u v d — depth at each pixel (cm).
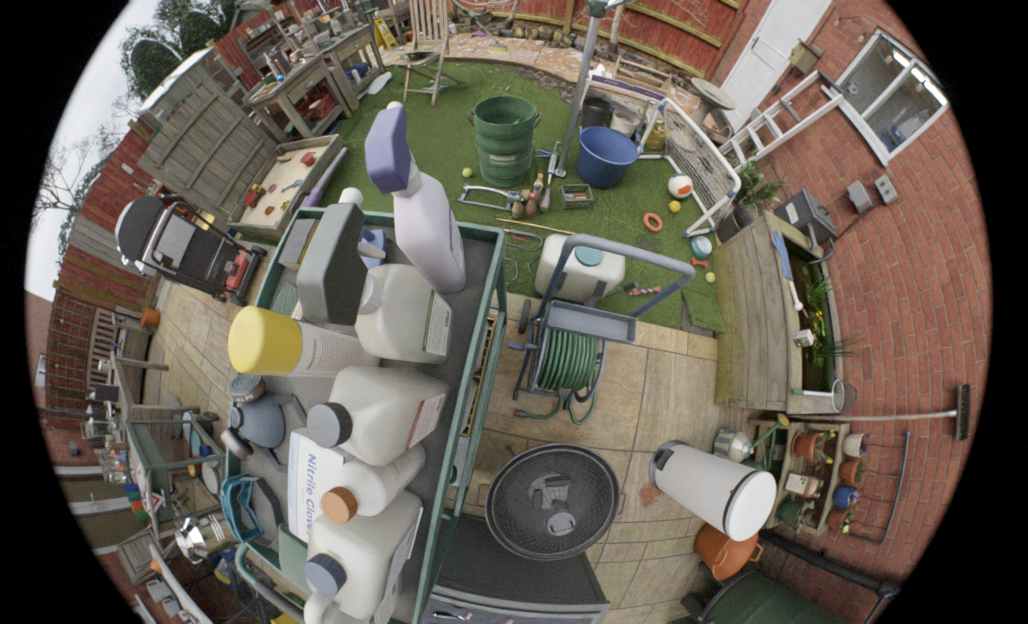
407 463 26.3
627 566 86.1
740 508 47.1
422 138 173.5
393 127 15.3
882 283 40.0
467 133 174.0
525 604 45.3
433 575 36.7
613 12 187.6
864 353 49.2
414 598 24.0
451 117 182.7
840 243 70.5
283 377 35.6
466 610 42.9
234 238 151.4
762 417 107.7
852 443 37.9
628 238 145.4
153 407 56.9
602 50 224.6
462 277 37.2
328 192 158.8
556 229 142.6
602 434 111.7
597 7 51.8
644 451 108.3
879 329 40.8
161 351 114.2
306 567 11.2
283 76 99.8
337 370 26.0
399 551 20.4
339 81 155.2
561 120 178.4
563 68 203.0
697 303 127.7
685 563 81.9
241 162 124.9
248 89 181.8
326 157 146.2
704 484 67.7
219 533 52.5
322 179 141.3
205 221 72.7
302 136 159.5
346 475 18.6
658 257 39.3
